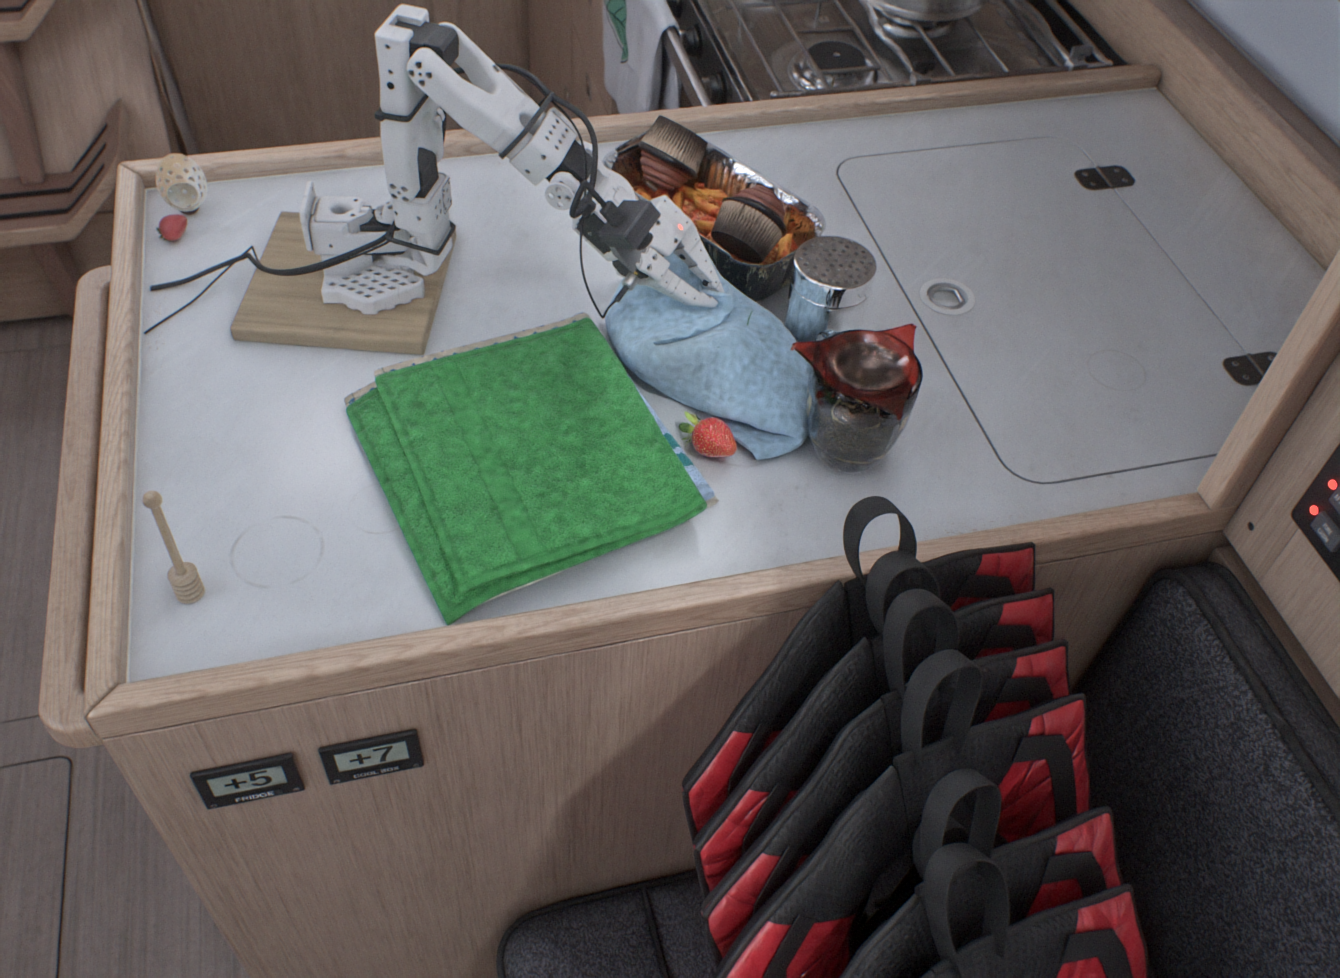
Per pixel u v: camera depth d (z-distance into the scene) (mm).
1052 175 1274
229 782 877
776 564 918
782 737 784
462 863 1092
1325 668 889
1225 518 967
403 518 908
